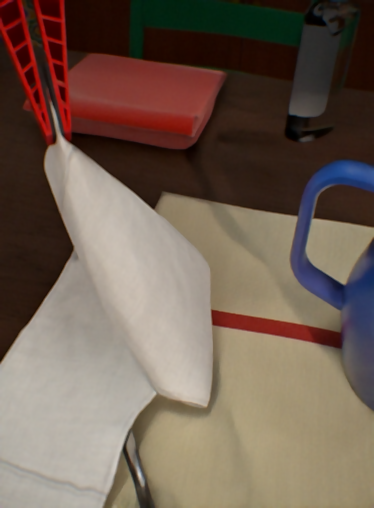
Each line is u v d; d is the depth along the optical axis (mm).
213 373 325
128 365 316
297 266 311
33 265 398
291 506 262
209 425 296
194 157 542
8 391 306
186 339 295
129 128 552
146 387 302
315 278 319
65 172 243
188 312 302
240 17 988
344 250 429
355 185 268
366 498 267
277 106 657
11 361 323
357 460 284
